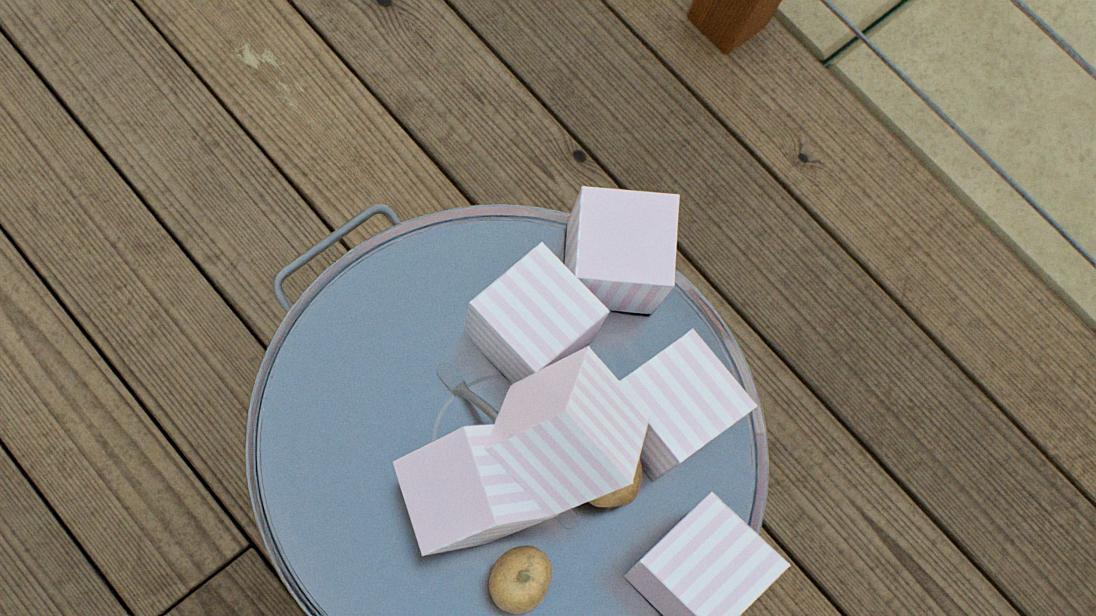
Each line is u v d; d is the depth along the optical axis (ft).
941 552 4.026
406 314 2.830
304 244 4.305
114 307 4.251
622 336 2.814
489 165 4.375
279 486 2.736
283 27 4.515
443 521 2.489
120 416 4.155
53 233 4.321
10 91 4.458
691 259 4.294
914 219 4.315
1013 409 4.143
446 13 4.526
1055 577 4.004
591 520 2.707
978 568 4.041
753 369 4.183
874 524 4.050
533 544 2.694
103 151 4.443
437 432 2.754
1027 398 4.152
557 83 4.453
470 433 2.445
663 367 2.565
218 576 4.020
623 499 2.622
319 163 4.381
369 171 4.372
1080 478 4.084
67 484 4.099
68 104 4.444
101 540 4.052
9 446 4.132
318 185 4.360
